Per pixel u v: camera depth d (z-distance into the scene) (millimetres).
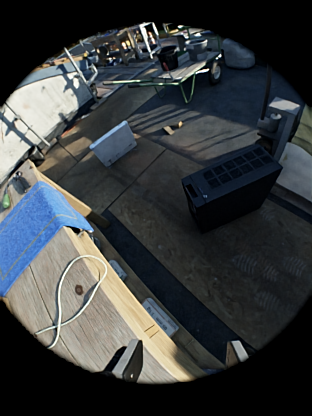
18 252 501
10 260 497
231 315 889
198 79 2259
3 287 452
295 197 1073
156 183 1532
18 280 450
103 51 3951
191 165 1508
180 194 1395
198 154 1558
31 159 2279
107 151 1660
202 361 665
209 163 1469
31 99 2122
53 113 2479
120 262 1046
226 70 2192
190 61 1888
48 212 541
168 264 1152
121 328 311
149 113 2161
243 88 1862
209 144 1577
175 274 1106
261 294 890
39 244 486
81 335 323
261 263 971
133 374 70
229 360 76
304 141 717
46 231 503
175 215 1316
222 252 1080
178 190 1421
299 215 1028
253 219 1116
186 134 1742
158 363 260
